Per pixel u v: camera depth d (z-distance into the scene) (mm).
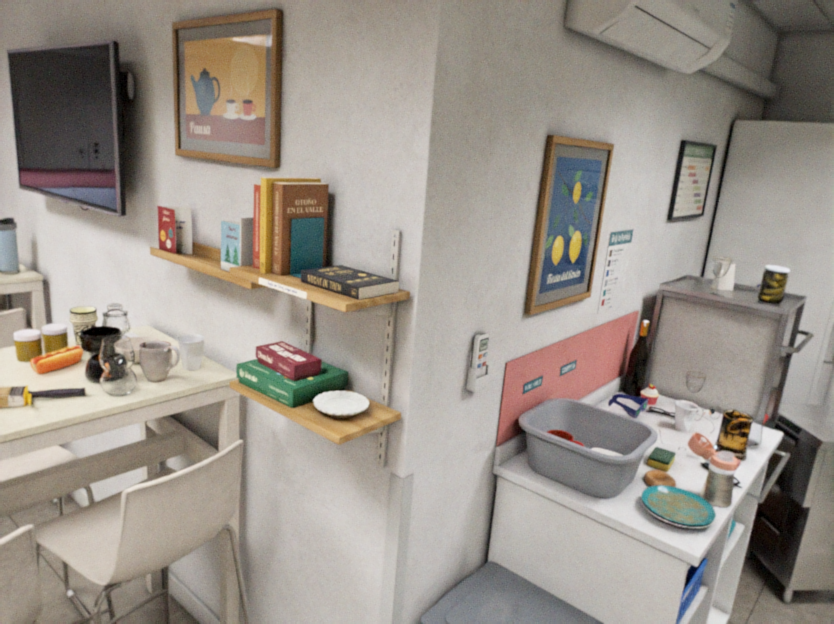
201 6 1791
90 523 1747
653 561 1608
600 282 2206
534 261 1777
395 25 1342
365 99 1431
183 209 1951
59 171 2357
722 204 3052
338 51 1464
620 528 1644
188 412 2200
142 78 2065
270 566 1997
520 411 1937
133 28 2055
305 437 1773
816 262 2833
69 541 1660
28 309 3122
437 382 1559
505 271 1691
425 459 1596
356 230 1514
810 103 3249
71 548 1635
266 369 1553
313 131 1561
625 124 2069
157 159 2080
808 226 2832
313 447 1756
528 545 1861
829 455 2502
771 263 2951
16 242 2816
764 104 3378
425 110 1324
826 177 2760
